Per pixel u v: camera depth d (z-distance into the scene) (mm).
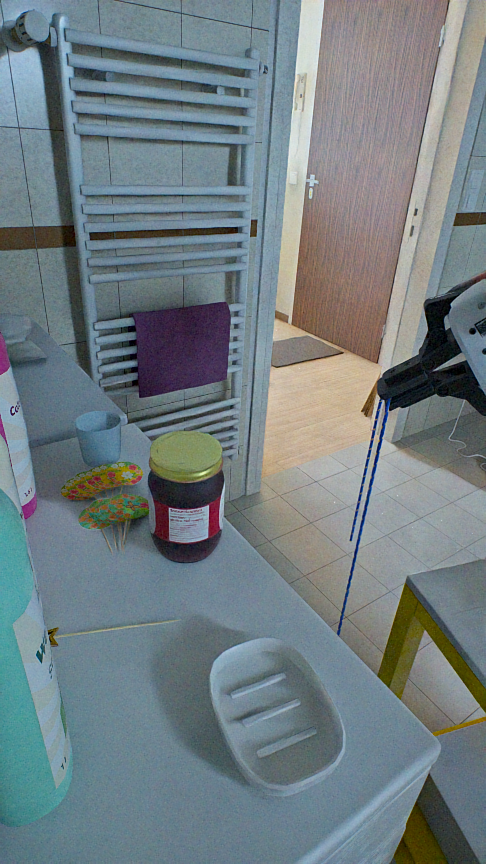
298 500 2061
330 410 2785
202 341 1485
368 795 360
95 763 369
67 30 1003
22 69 1060
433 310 378
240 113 1359
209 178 1391
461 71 1795
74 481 645
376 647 1470
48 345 1084
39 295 1278
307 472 2242
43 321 1312
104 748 378
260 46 1311
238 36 1270
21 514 418
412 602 748
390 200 3005
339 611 1577
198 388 1692
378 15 2780
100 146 1206
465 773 878
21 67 1058
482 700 625
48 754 312
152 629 472
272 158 1464
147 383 1443
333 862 356
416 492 2153
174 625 477
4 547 252
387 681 843
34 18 905
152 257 1308
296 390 2990
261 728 391
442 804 846
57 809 342
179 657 448
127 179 1273
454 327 361
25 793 314
